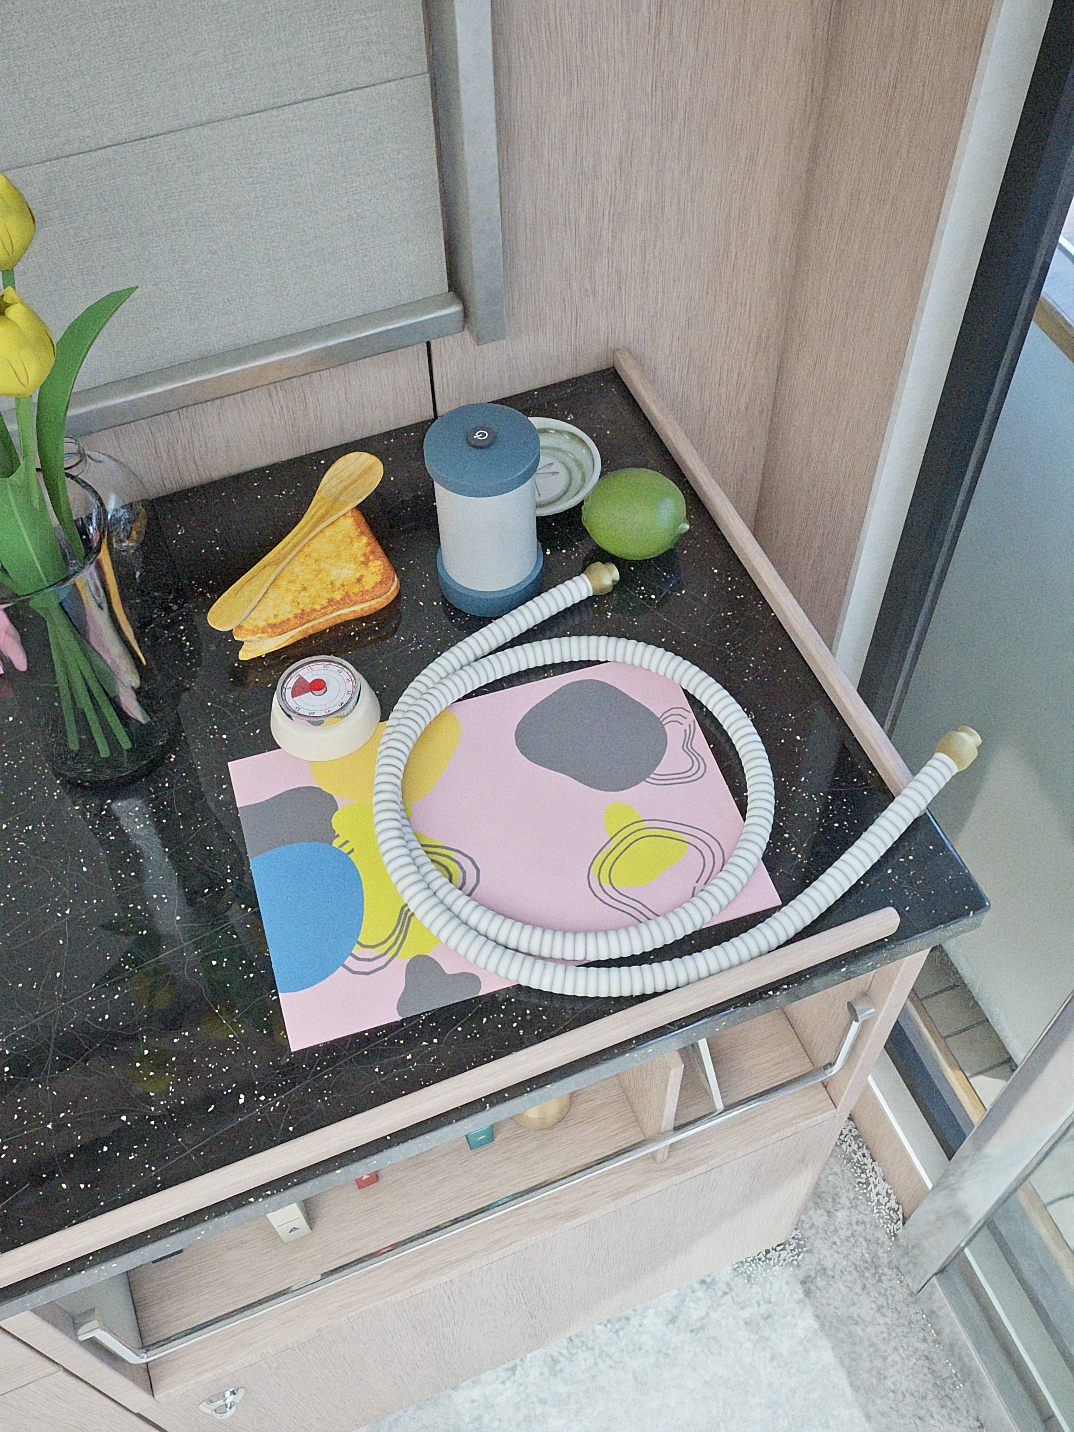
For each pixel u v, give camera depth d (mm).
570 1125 1096
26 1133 734
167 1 731
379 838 801
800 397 1139
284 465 1021
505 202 931
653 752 866
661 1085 960
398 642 923
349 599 911
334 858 825
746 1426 1418
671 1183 1078
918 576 1121
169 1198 695
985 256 895
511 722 881
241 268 869
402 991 775
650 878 814
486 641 903
